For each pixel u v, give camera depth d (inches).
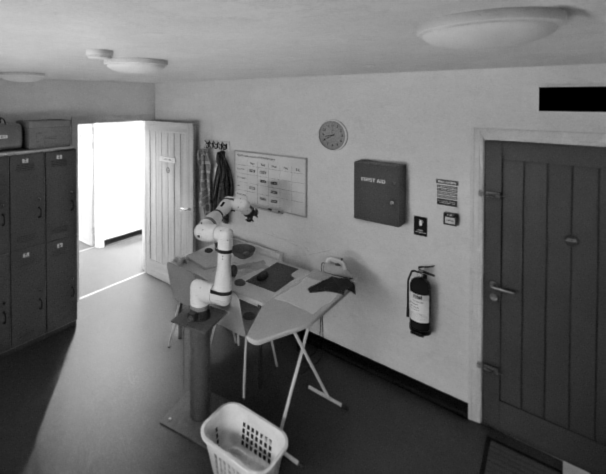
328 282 113.35
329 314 134.97
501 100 101.25
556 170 94.31
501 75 101.18
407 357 117.80
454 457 95.19
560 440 94.29
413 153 115.87
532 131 96.44
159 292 176.01
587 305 90.93
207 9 34.65
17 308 133.81
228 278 103.14
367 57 75.31
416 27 43.47
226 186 161.60
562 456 94.08
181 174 176.62
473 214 105.15
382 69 106.54
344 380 121.15
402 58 77.20
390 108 120.18
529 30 34.83
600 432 89.74
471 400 106.03
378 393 115.82
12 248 132.41
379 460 94.39
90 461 94.05
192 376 105.57
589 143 89.77
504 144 100.95
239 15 37.16
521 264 99.13
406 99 116.99
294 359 130.88
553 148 94.43
